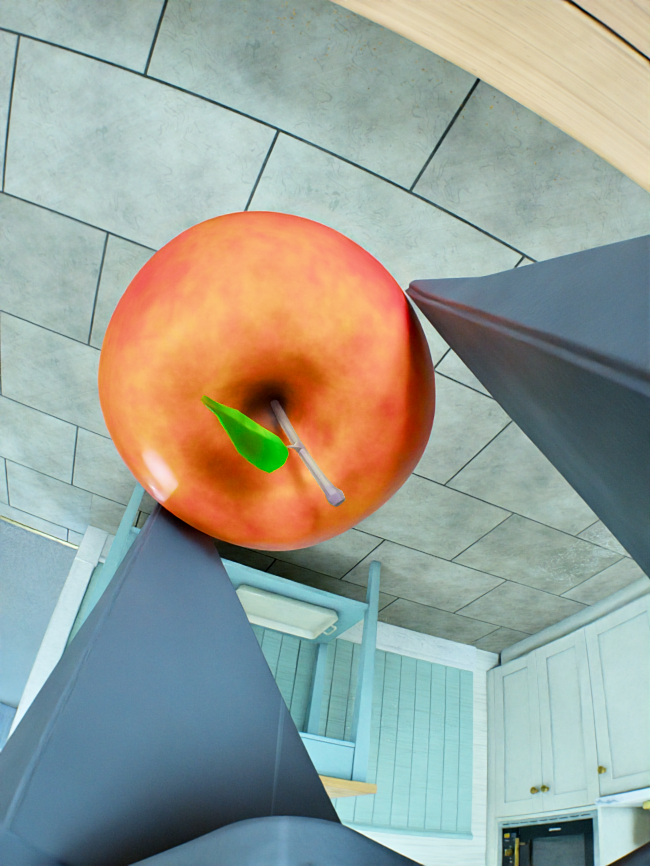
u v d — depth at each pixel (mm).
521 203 1092
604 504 64
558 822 1952
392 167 1077
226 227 80
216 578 100
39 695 65
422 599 2463
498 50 174
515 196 1083
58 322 1494
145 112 1033
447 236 1178
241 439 68
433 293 76
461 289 68
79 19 886
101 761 56
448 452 1703
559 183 1044
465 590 2357
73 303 1437
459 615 2555
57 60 950
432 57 899
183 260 77
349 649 2549
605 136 190
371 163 1076
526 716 2363
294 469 86
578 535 1958
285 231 80
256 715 83
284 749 82
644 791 1575
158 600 83
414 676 2596
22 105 1025
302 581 2460
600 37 162
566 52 169
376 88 959
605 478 54
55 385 1696
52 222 1250
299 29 889
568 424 52
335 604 2097
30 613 3455
